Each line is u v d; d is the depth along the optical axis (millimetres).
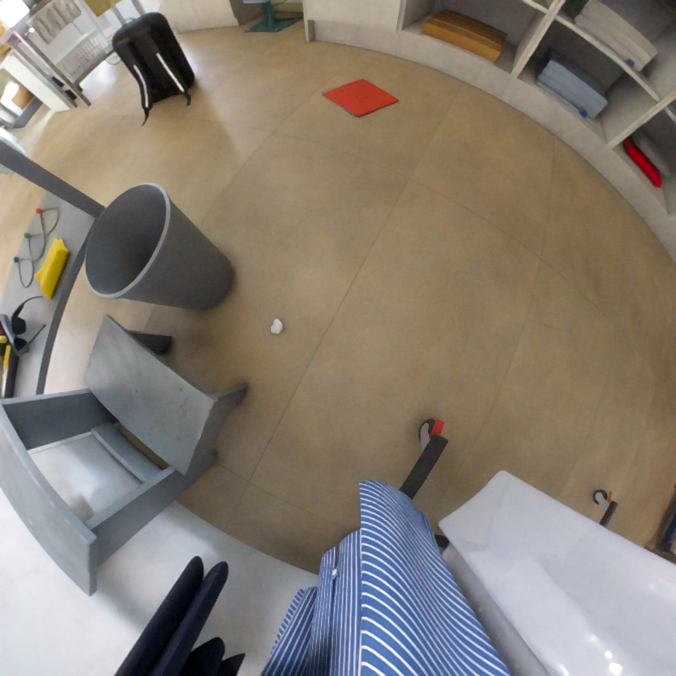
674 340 647
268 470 620
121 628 128
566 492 597
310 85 752
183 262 414
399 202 691
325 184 697
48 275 337
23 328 348
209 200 696
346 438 629
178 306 534
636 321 657
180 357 649
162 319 659
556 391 635
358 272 670
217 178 704
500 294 665
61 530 131
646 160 501
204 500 607
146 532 356
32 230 386
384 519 213
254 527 600
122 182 716
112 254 403
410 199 692
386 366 647
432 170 704
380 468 621
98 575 188
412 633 80
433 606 115
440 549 589
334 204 690
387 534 187
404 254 675
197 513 601
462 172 705
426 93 750
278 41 809
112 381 395
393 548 168
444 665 59
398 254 675
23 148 830
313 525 603
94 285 333
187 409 392
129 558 268
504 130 734
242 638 229
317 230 682
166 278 390
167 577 283
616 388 631
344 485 616
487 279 669
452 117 735
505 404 634
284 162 707
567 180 715
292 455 625
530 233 685
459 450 623
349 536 318
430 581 146
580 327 655
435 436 510
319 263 672
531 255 677
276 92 749
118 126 762
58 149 777
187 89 732
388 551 162
